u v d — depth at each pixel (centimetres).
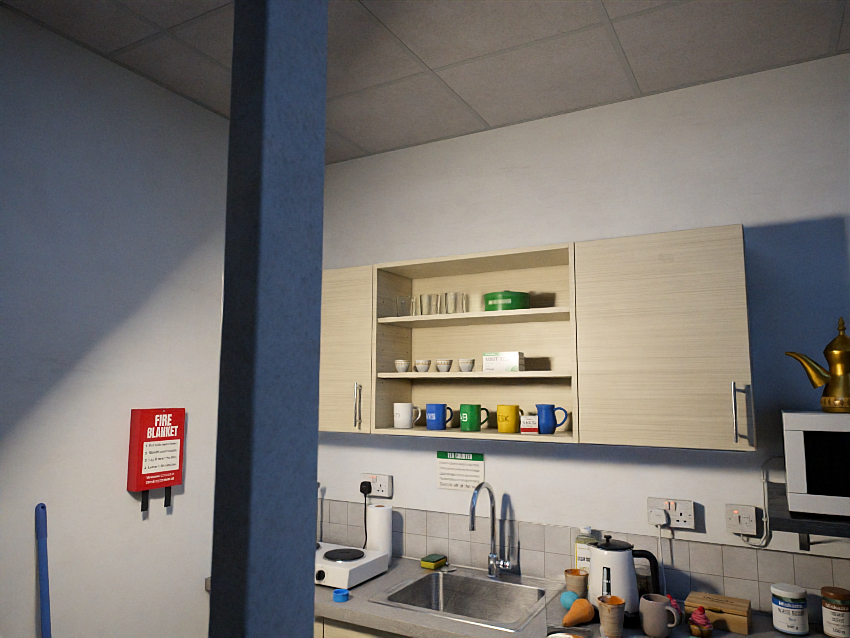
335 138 270.1
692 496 208.2
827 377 173.6
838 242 195.3
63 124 190.9
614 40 192.9
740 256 180.3
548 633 176.3
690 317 185.2
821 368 175.1
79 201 194.1
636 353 191.7
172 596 216.2
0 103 175.2
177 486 220.4
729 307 180.3
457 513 249.2
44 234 184.0
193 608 223.7
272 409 60.1
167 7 177.4
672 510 206.5
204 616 227.7
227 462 58.8
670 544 208.9
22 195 179.1
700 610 177.8
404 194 277.7
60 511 183.9
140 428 203.0
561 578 225.3
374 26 186.3
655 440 186.4
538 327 237.1
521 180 250.5
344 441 279.8
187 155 232.1
